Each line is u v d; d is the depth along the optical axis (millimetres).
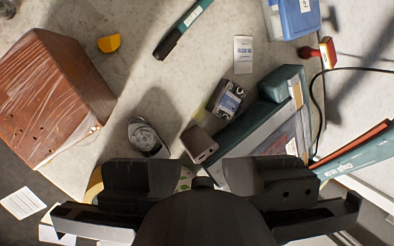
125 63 196
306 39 300
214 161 230
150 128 212
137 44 193
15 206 790
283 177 70
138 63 202
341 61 319
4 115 94
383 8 182
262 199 67
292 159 78
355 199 63
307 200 67
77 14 155
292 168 78
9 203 767
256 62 270
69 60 117
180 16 200
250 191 89
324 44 232
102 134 213
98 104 134
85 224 65
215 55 238
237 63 252
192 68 232
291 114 261
